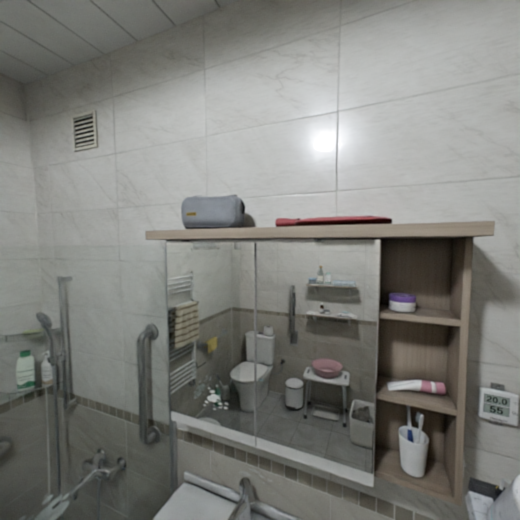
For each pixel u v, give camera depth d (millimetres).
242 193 1015
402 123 790
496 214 719
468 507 529
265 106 954
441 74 746
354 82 834
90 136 1319
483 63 710
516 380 728
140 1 978
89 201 1358
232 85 1000
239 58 982
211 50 1024
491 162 716
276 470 1039
